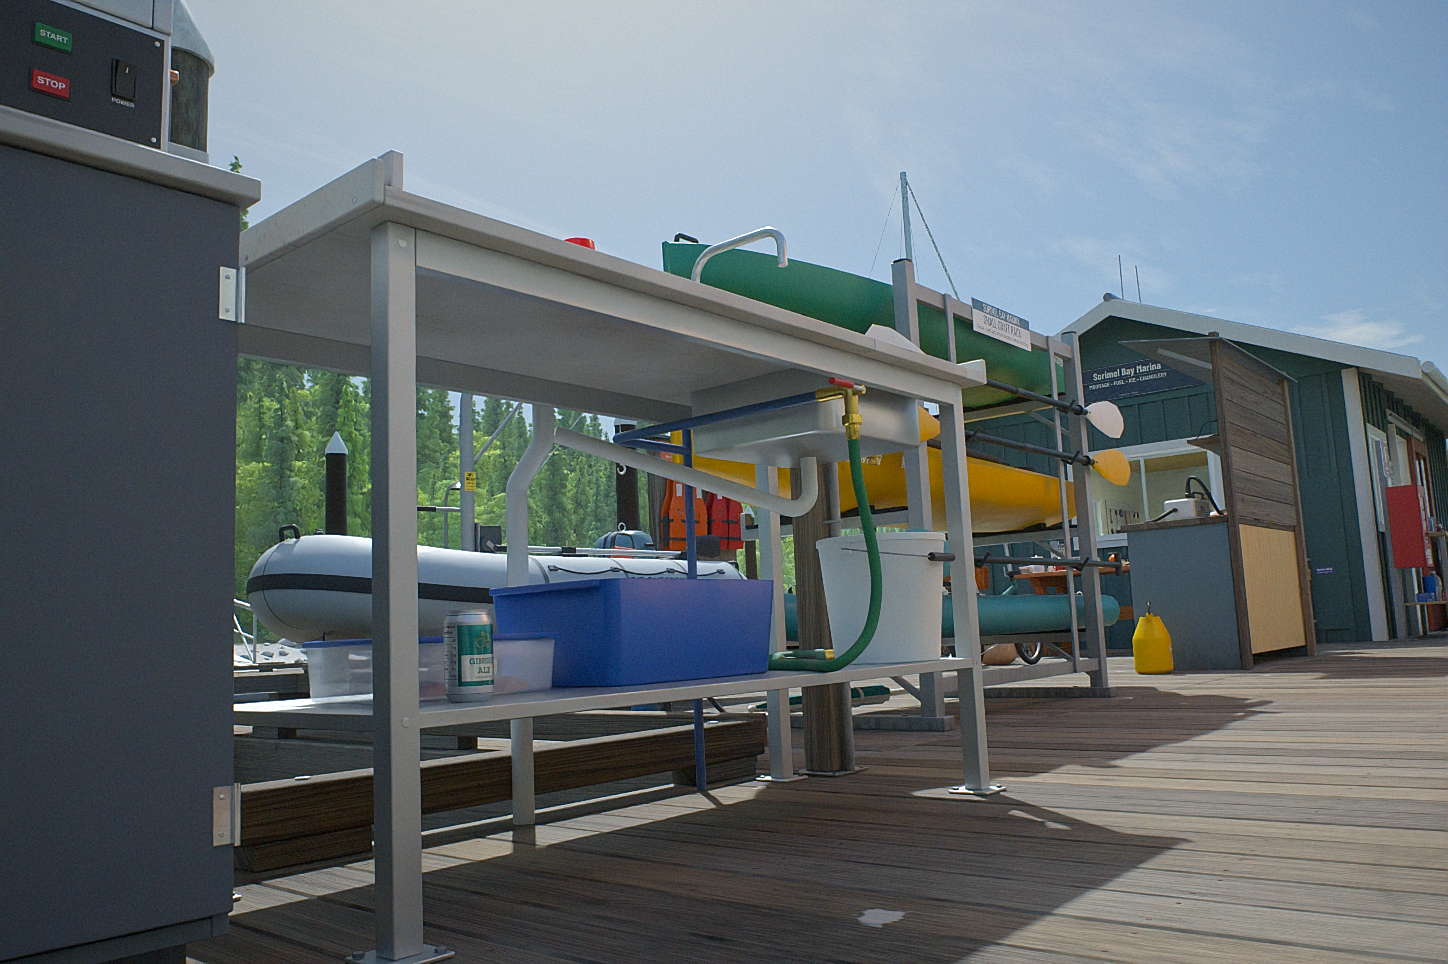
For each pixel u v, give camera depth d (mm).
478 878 1684
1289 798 2039
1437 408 11714
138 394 1064
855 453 2007
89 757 992
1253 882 1429
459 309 1721
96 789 993
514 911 1469
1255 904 1322
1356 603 9741
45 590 981
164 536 1067
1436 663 5930
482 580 4823
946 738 3415
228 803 1082
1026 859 1643
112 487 1035
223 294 1140
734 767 2710
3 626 951
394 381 1324
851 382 1969
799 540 2805
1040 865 1598
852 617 2258
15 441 976
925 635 2248
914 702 5038
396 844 1252
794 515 2371
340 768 4114
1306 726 3218
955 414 2396
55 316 1013
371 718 1294
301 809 1854
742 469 3521
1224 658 6405
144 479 1059
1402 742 2739
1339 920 1231
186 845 1047
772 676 1869
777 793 2437
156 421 1074
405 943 1245
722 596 1929
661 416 2456
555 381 2228
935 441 4272
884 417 2308
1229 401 6681
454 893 1589
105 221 1058
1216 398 6517
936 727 3651
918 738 3456
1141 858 1607
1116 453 5073
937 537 2280
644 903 1483
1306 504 10048
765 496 2349
